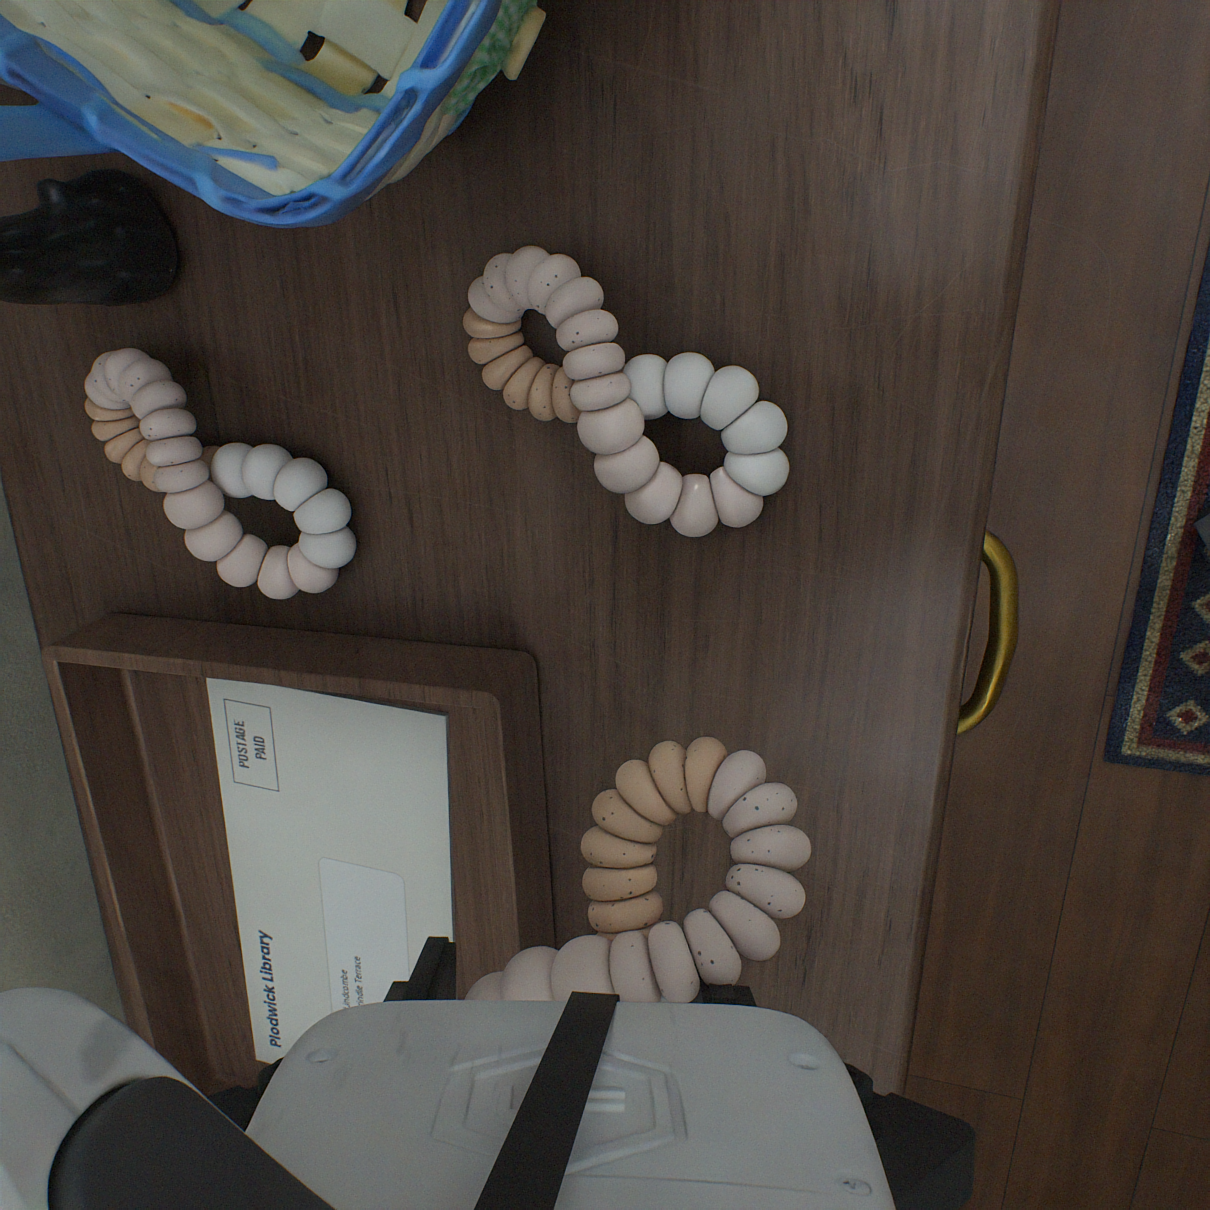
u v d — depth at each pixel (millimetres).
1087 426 1071
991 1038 1377
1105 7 939
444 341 379
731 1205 144
